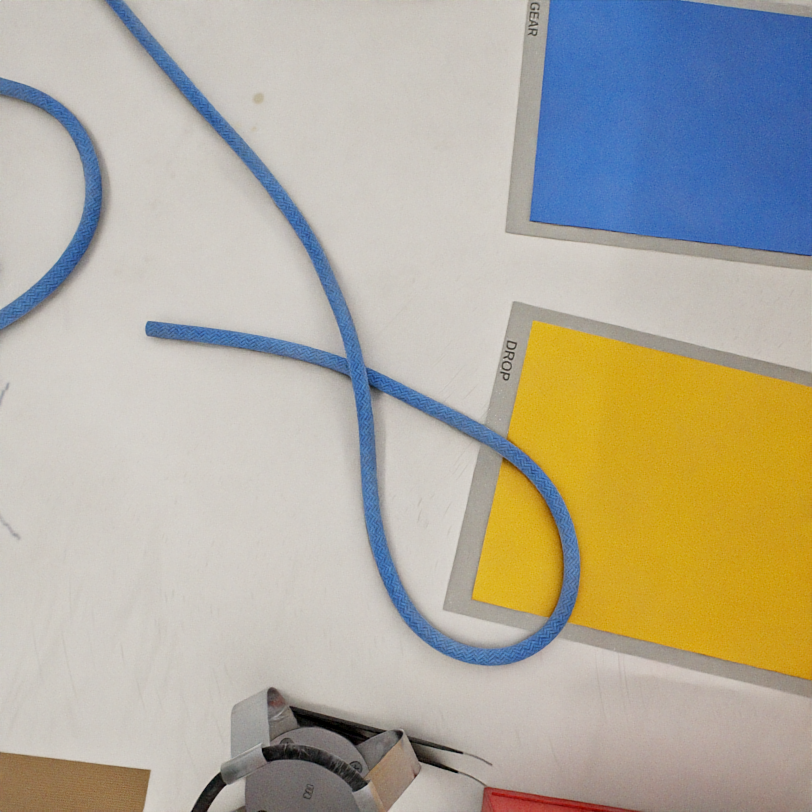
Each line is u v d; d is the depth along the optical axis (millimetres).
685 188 449
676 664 401
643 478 417
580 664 399
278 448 412
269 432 413
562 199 444
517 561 406
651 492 416
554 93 456
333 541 404
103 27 451
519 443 417
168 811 377
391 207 440
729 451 422
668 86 461
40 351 415
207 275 427
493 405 422
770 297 441
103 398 412
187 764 381
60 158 435
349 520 406
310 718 383
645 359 429
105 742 381
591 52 463
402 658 395
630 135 454
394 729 372
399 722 389
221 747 383
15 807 373
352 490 409
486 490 413
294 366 420
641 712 396
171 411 412
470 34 462
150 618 393
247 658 391
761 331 437
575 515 411
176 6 456
